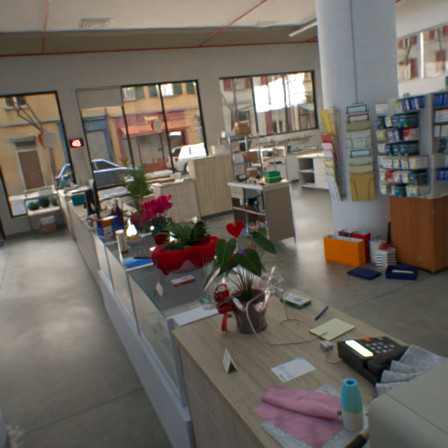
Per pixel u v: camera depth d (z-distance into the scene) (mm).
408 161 4007
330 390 1235
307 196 9623
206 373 1420
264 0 7613
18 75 9162
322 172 9752
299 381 1304
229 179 8731
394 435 827
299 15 9424
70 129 9787
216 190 8635
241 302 1622
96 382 3147
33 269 6627
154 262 2545
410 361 1245
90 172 10124
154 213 3147
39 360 3615
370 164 4723
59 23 7578
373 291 4053
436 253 4168
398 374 1191
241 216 6812
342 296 4039
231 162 8695
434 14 9162
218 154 8655
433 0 9114
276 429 1107
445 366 974
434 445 757
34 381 3285
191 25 8981
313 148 12266
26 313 4767
